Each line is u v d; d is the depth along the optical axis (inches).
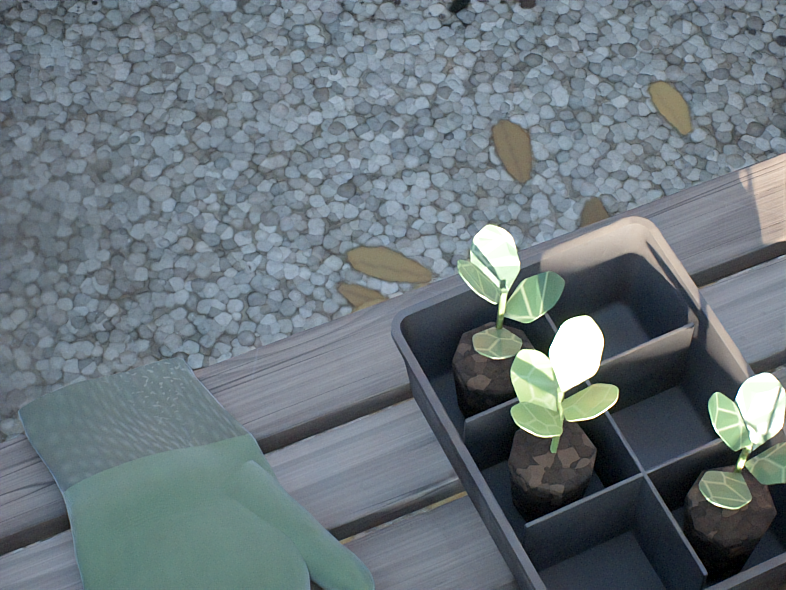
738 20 81.52
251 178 77.23
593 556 34.81
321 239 75.67
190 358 72.83
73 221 76.14
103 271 74.90
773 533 34.97
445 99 79.32
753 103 79.19
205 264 75.06
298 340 37.26
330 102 79.25
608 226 35.88
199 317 73.79
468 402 35.04
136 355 72.90
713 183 39.21
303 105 79.17
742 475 33.47
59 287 74.51
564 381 31.89
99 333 73.42
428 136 78.32
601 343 31.47
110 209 76.45
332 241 75.62
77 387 35.85
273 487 34.84
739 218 38.75
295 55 80.56
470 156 77.79
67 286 74.54
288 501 34.67
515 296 33.49
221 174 77.34
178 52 80.66
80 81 79.85
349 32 81.21
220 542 34.06
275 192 76.87
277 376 36.84
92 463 35.01
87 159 77.74
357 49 80.72
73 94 79.49
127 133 78.43
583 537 34.22
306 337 37.30
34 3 82.08
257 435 36.17
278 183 77.10
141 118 78.83
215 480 34.84
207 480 34.79
